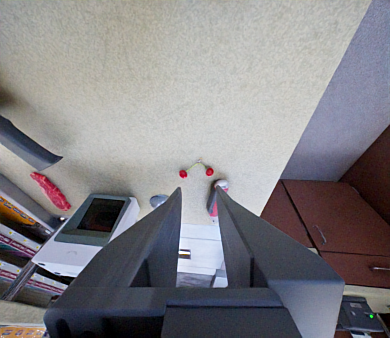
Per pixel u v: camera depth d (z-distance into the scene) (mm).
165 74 174
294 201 1118
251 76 167
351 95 906
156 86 183
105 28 151
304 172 1335
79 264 226
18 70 186
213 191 275
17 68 184
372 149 1091
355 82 861
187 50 157
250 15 136
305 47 147
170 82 179
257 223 63
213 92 182
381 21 696
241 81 172
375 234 917
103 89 192
